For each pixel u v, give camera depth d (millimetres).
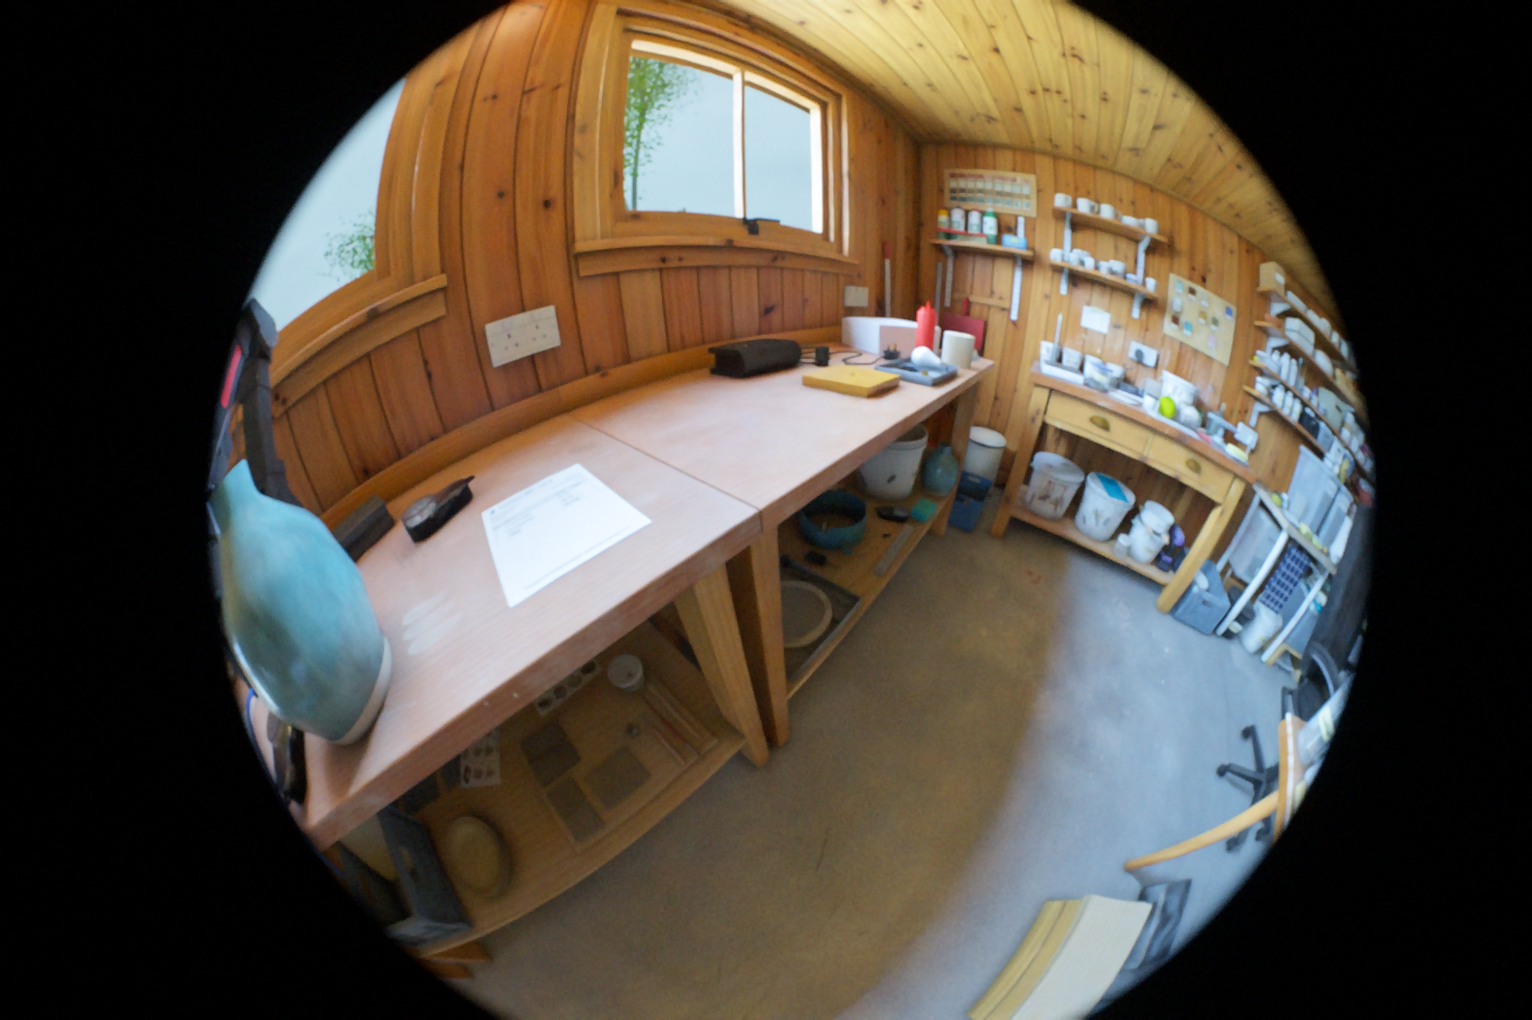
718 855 580
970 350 886
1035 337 1427
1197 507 1064
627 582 238
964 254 1430
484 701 146
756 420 505
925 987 208
